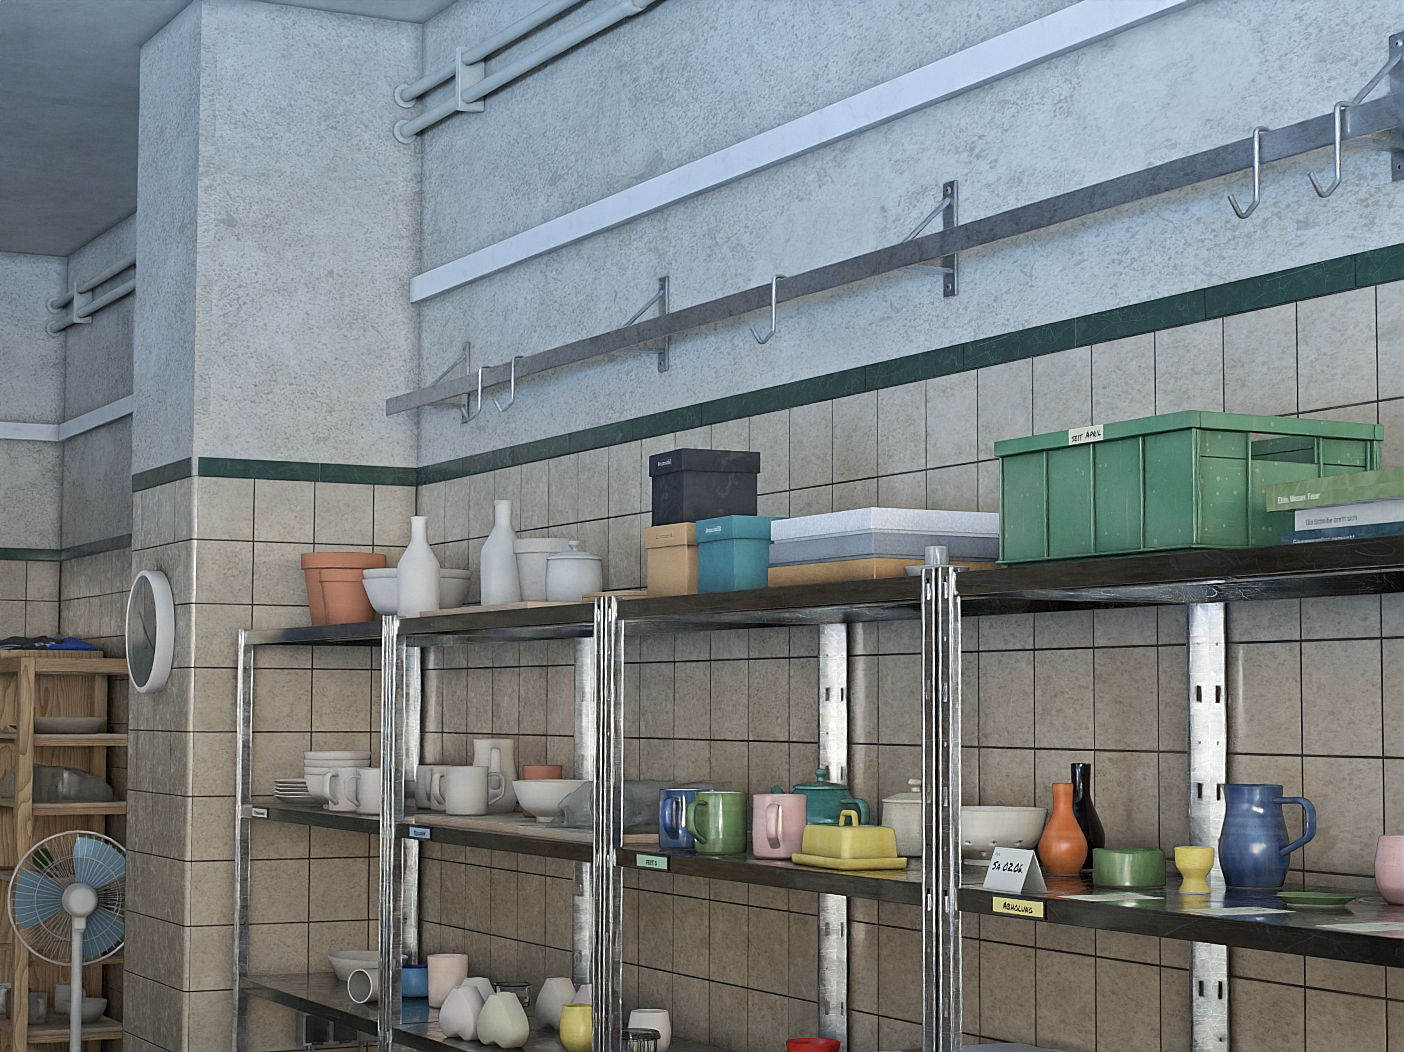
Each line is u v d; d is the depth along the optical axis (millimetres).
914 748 4140
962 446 4046
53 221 8839
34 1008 8067
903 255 3928
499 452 5729
